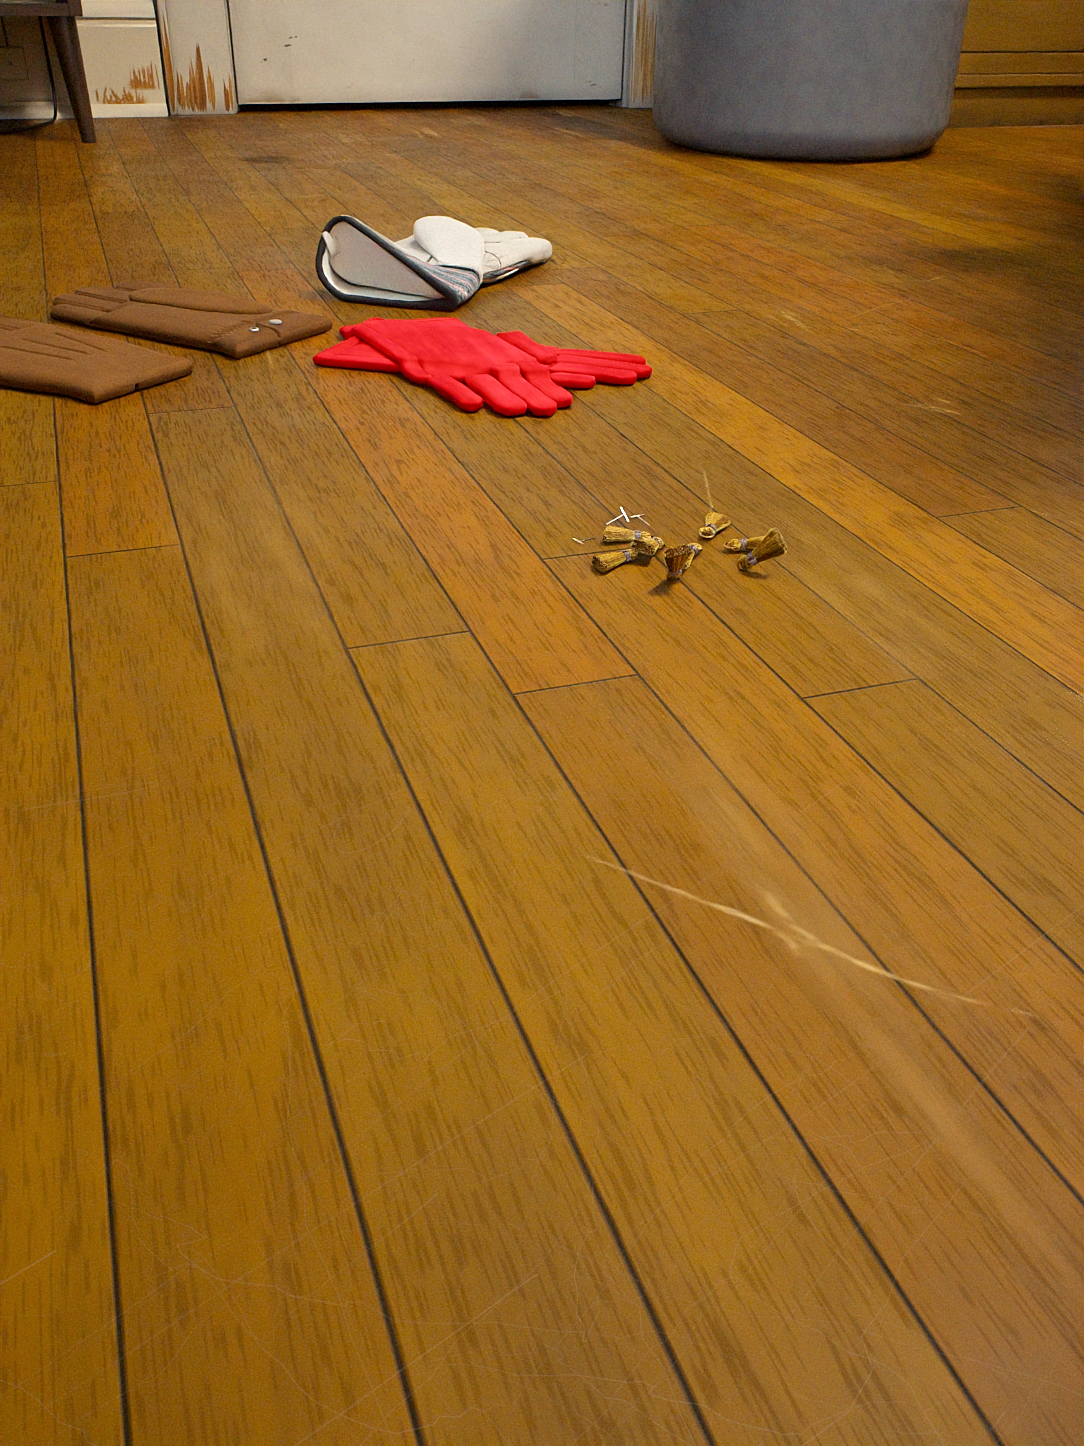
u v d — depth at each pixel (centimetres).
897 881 42.2
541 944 39.2
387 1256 29.8
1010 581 62.9
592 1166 32.1
